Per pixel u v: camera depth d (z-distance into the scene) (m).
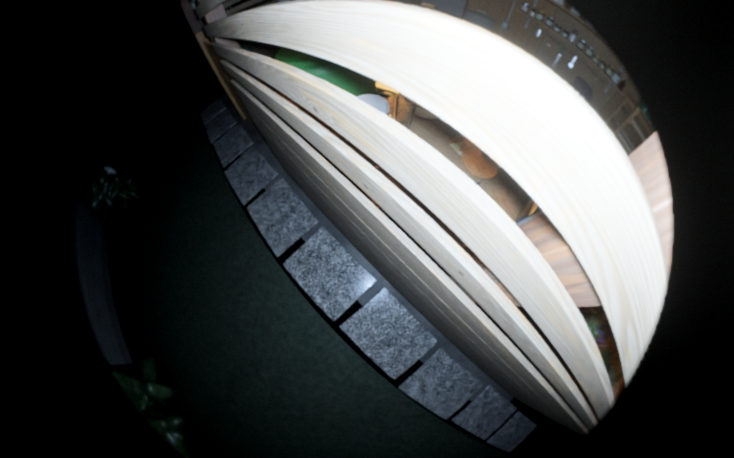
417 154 0.174
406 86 0.120
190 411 0.814
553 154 0.072
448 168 0.167
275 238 1.419
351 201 0.505
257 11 0.125
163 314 1.157
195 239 1.415
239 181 1.582
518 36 0.972
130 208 1.545
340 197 0.575
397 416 1.013
